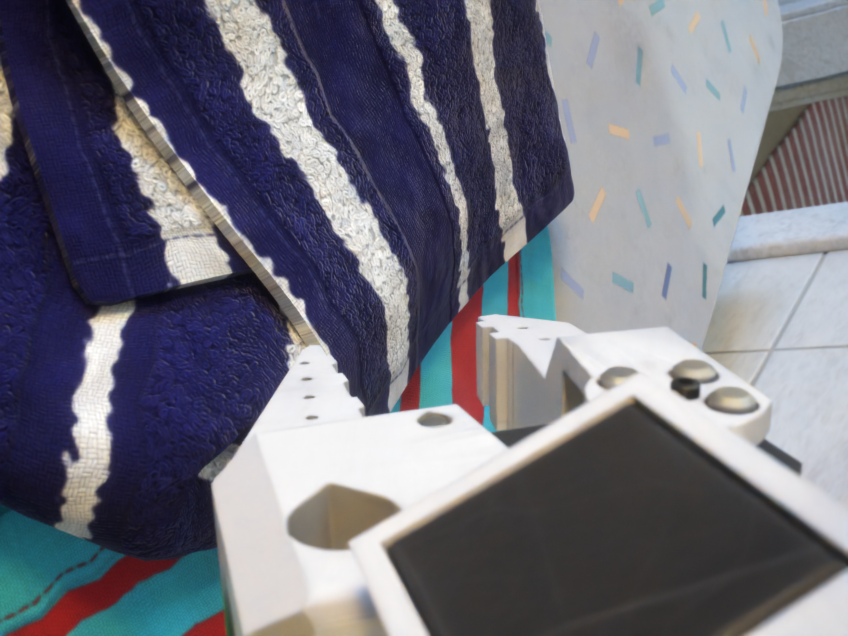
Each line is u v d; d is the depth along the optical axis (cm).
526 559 7.1
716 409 11.4
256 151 20.5
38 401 17.0
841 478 44.4
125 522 17.3
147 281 18.7
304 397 15.3
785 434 49.2
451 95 25.5
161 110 19.1
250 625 9.1
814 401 50.8
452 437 11.7
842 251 65.7
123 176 18.9
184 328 18.9
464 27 25.5
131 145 19.2
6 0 17.9
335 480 10.7
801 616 5.6
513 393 17.8
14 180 18.5
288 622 8.7
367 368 22.2
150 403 17.6
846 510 6.2
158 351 18.3
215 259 19.5
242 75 20.4
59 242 18.2
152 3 18.9
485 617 6.8
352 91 22.7
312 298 20.5
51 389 17.3
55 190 18.1
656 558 6.6
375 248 22.5
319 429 12.1
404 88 24.1
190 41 19.5
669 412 8.0
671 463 7.4
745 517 6.5
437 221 24.8
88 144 18.7
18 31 18.1
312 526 10.5
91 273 18.2
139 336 18.4
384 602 7.4
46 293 18.2
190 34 19.5
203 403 18.0
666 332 14.1
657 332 14.1
